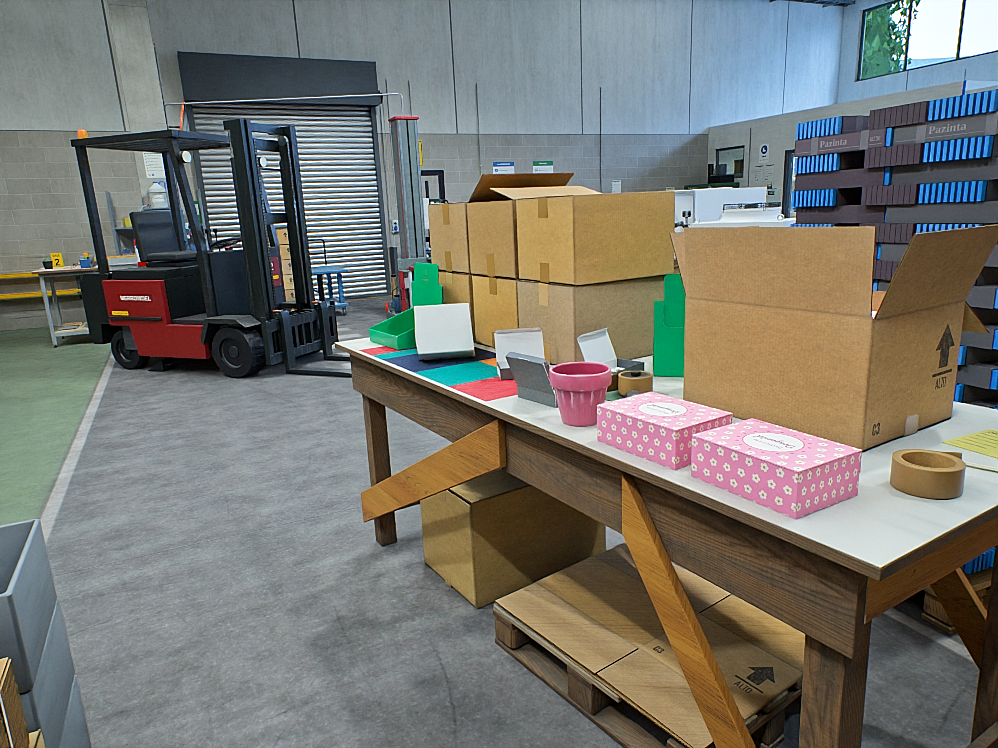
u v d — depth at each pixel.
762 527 1.080
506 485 2.417
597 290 2.068
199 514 3.265
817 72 14.839
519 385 1.810
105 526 3.186
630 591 2.167
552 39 12.093
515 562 2.438
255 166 5.775
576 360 2.072
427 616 2.356
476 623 2.303
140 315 6.264
